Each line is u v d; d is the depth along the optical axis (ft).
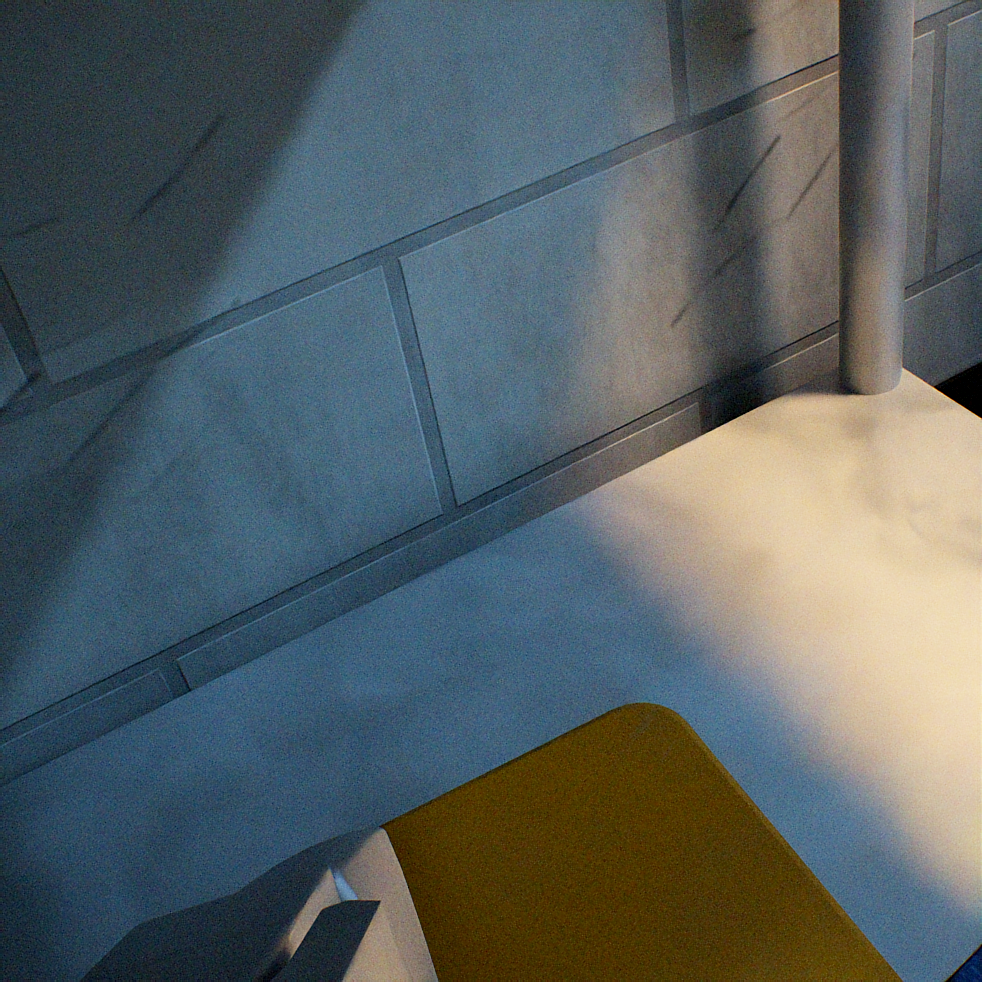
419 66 2.440
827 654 2.578
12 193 2.207
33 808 2.594
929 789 2.327
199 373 2.539
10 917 2.418
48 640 2.677
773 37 2.786
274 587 2.884
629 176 2.788
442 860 1.738
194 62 2.242
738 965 1.572
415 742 2.571
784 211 3.045
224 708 2.708
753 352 3.225
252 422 2.650
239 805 2.525
